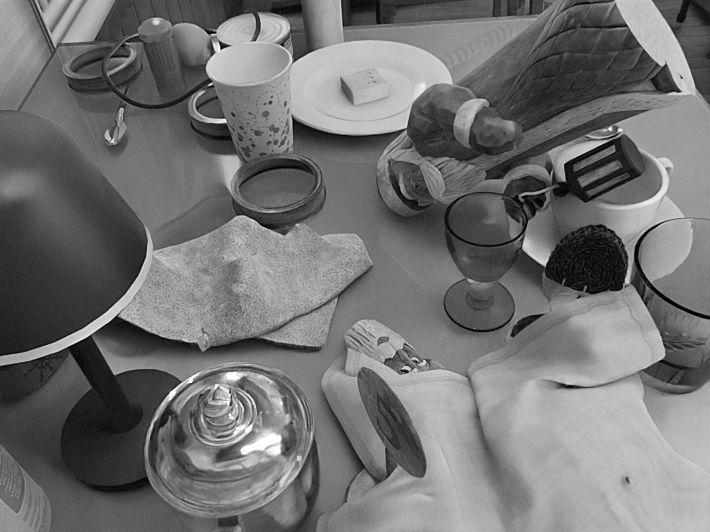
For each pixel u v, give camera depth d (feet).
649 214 1.540
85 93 2.399
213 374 1.148
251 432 1.050
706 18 7.582
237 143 2.020
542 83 1.337
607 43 1.221
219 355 1.571
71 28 3.431
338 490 1.318
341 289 1.614
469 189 1.713
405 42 2.621
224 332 1.526
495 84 1.464
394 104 2.237
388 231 1.847
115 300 0.962
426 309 1.638
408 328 1.599
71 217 0.882
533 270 1.713
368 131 2.055
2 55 2.754
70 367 1.569
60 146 0.892
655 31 1.363
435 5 8.304
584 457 1.106
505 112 1.418
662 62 1.295
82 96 2.453
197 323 1.565
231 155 2.143
